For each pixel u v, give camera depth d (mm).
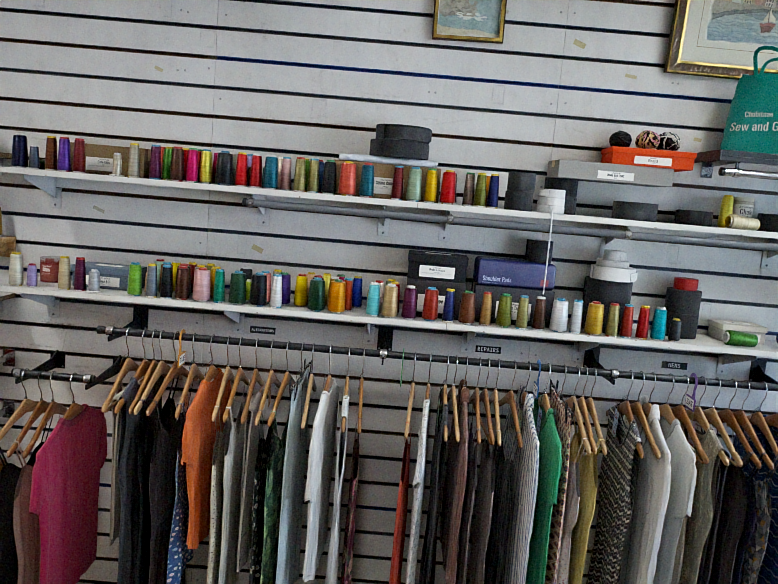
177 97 2493
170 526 2433
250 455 2305
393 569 2286
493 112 2487
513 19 2442
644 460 2321
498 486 2401
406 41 2457
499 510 2356
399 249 2560
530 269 2420
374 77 2475
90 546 2592
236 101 2493
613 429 2424
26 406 2372
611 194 2522
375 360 2620
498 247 2554
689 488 2143
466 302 2353
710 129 2500
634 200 2524
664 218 2532
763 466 2396
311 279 2372
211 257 2588
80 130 2514
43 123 2512
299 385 2312
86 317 2611
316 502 2269
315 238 2573
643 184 2350
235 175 2336
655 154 2319
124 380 2643
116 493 2299
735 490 2263
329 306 2367
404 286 2579
